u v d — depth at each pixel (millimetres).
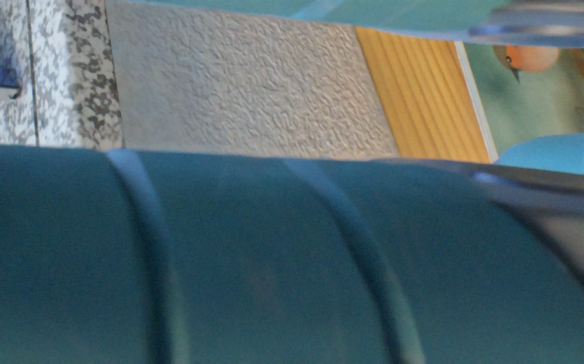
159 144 300
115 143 245
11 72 294
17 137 276
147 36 332
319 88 399
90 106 246
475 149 371
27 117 271
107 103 252
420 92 405
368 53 442
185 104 323
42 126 258
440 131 390
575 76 312
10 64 296
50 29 268
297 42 410
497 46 298
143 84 313
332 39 437
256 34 389
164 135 304
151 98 311
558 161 78
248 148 334
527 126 283
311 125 375
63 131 243
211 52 355
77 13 267
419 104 404
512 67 296
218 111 335
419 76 408
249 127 342
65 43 257
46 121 256
